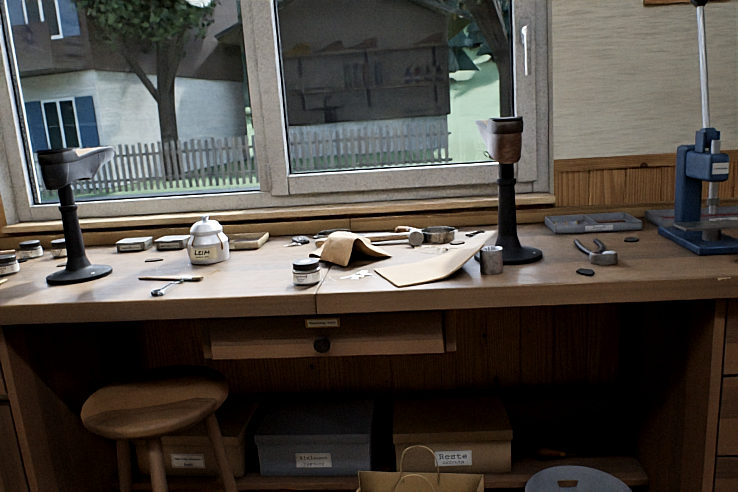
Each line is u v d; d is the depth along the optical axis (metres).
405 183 1.769
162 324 1.904
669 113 1.628
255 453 1.783
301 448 1.634
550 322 1.788
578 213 1.669
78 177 1.393
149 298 1.202
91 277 1.381
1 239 1.844
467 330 1.817
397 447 1.602
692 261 1.188
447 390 1.801
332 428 1.644
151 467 1.267
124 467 1.444
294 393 1.854
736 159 1.632
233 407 1.806
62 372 1.488
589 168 1.673
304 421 1.692
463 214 1.698
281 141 1.774
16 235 1.882
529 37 1.602
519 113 1.696
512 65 1.703
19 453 1.351
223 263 1.462
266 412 1.760
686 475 1.296
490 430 1.575
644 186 1.677
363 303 1.154
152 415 1.253
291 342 1.239
